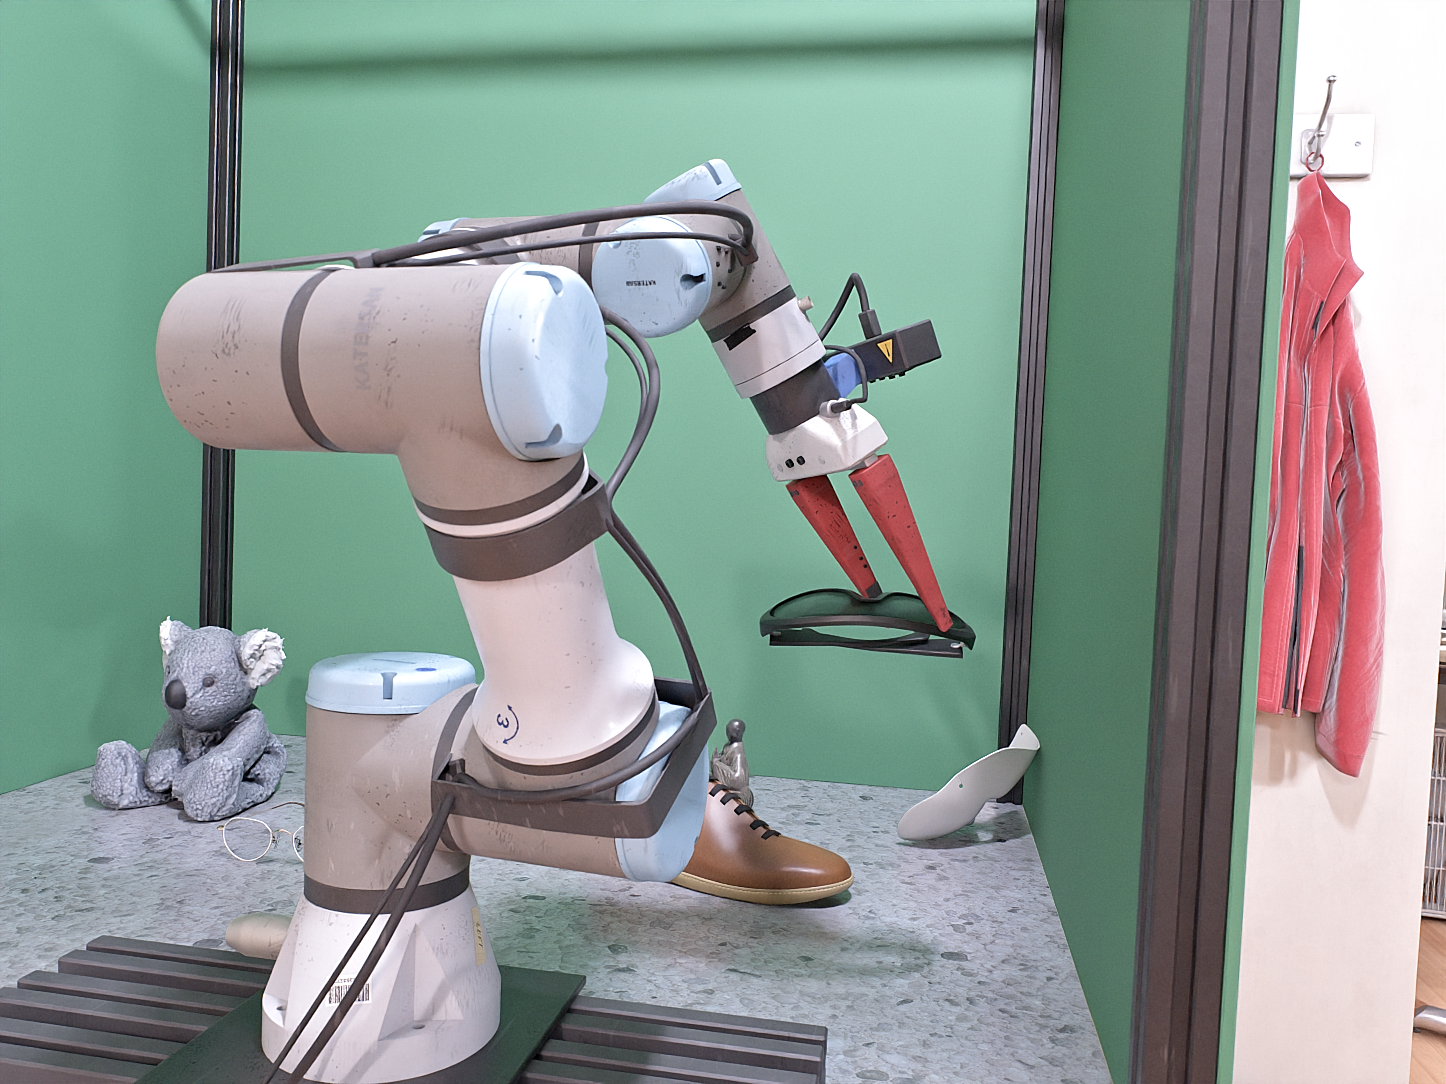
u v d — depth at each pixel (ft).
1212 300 1.460
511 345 1.288
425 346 1.319
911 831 3.670
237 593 4.945
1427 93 5.362
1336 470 5.258
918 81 4.327
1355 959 5.567
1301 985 5.615
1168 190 2.102
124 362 4.349
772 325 2.227
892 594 2.535
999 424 4.320
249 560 4.928
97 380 4.212
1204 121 1.454
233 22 4.757
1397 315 5.422
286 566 4.896
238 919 2.069
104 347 4.240
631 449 1.618
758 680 4.531
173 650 3.875
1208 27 1.449
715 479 4.532
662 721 1.788
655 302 1.914
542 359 1.306
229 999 2.144
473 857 3.412
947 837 3.814
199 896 3.006
